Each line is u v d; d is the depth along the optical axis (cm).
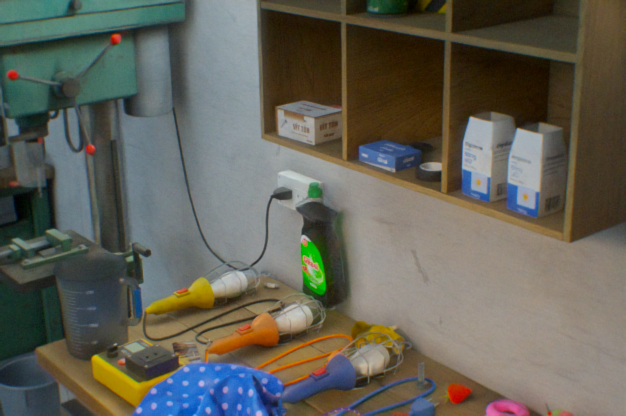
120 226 253.5
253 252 248.6
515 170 145.5
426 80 180.4
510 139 150.2
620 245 161.1
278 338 207.5
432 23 155.7
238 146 243.3
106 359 195.4
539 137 141.5
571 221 137.3
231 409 179.2
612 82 135.0
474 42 144.0
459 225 189.2
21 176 328.1
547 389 180.8
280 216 235.7
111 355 195.4
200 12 243.3
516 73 158.7
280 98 191.0
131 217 297.8
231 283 228.6
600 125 135.8
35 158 237.4
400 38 173.8
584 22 128.3
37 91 228.4
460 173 156.5
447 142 153.0
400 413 177.4
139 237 296.6
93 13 228.4
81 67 233.6
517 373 185.8
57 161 331.8
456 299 194.4
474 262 188.2
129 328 219.7
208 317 224.0
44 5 220.4
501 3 152.5
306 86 194.1
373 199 207.4
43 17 221.0
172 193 274.6
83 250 247.2
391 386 193.1
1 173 328.8
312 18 190.9
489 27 151.1
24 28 219.1
